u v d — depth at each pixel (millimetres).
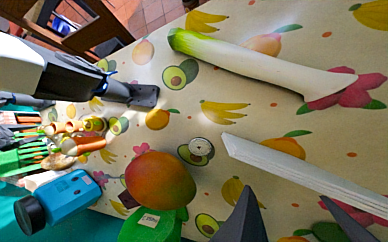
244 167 174
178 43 166
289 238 160
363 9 116
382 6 112
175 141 216
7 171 533
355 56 121
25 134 596
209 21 173
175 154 218
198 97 191
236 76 166
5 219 372
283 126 151
